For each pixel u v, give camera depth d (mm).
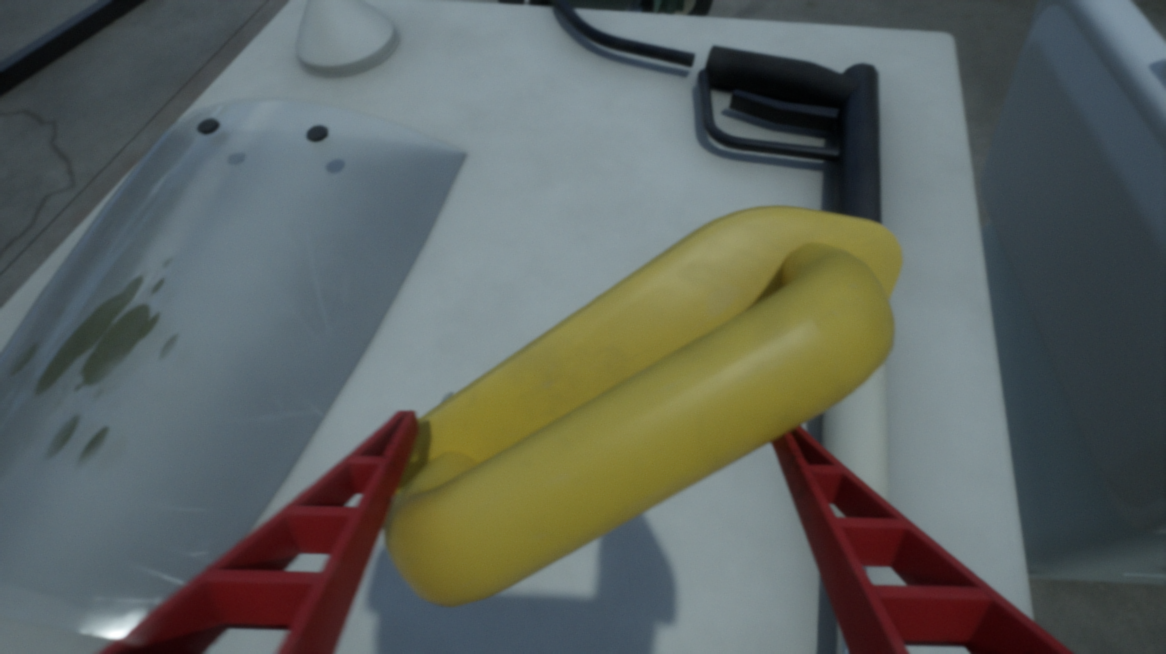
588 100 516
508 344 383
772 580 294
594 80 531
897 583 289
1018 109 717
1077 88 594
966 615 88
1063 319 675
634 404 110
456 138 502
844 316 109
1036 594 919
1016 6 1767
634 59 543
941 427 330
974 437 325
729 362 108
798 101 482
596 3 1468
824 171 446
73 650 302
